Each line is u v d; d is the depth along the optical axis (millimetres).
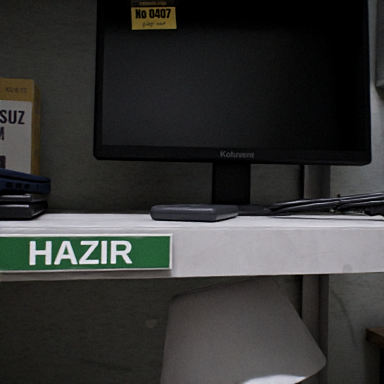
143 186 793
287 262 365
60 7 762
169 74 594
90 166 773
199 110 594
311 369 436
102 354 777
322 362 458
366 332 869
